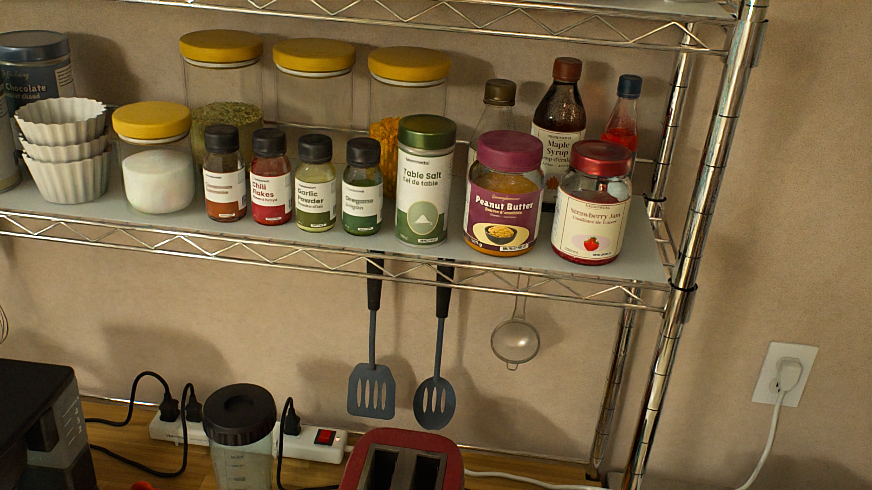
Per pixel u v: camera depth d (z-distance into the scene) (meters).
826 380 1.158
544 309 1.160
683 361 1.173
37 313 1.283
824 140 0.990
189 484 1.184
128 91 1.076
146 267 1.213
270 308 1.221
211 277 1.206
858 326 1.109
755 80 0.965
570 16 0.956
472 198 0.832
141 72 1.060
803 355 1.136
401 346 1.224
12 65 0.930
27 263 1.237
